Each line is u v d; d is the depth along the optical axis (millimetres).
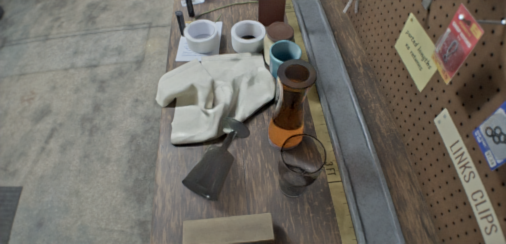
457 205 488
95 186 1526
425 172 586
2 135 1698
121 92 1884
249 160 642
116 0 2465
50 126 1737
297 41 853
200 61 810
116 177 1557
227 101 684
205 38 794
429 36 535
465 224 467
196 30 851
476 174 438
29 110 1807
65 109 1810
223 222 518
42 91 1896
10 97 1870
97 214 1442
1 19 2396
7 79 1966
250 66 794
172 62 808
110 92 1885
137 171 1578
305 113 712
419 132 599
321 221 569
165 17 2313
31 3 2507
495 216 396
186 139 653
